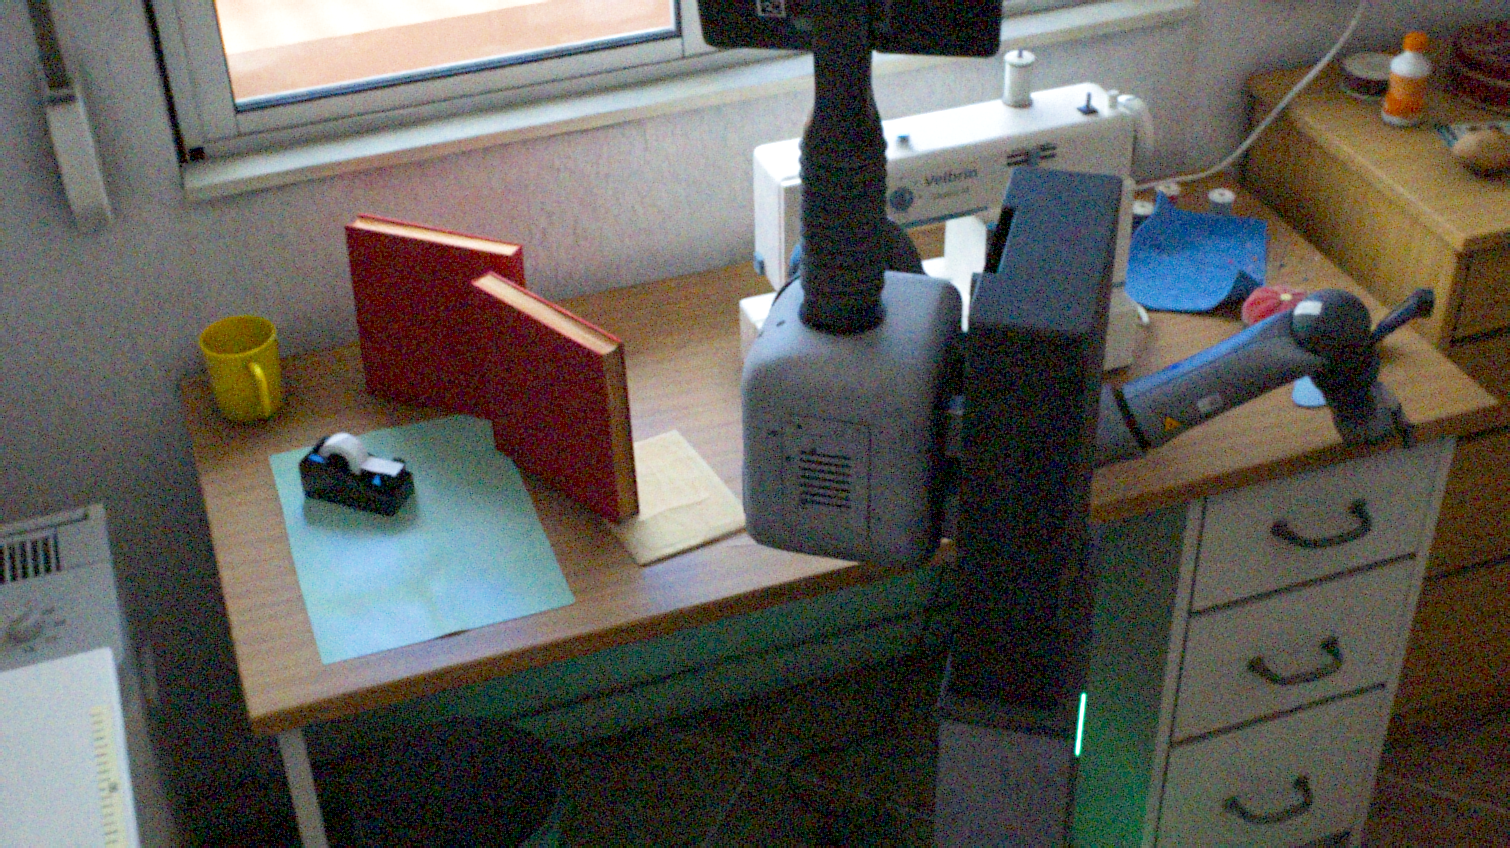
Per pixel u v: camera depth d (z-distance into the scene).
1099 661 2.287
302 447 2.012
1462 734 2.640
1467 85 2.319
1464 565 2.424
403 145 2.070
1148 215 2.267
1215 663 2.140
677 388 2.080
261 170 2.033
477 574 1.834
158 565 2.292
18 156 1.959
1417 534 2.133
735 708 2.723
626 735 2.686
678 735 2.683
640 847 2.518
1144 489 1.913
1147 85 2.386
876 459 1.479
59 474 2.179
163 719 2.174
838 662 2.758
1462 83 2.325
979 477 1.422
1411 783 2.570
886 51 1.406
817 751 2.643
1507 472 2.350
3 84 1.914
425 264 1.959
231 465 1.990
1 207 1.983
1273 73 2.412
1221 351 1.778
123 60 1.941
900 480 1.485
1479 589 2.463
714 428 2.018
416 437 2.019
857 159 1.395
